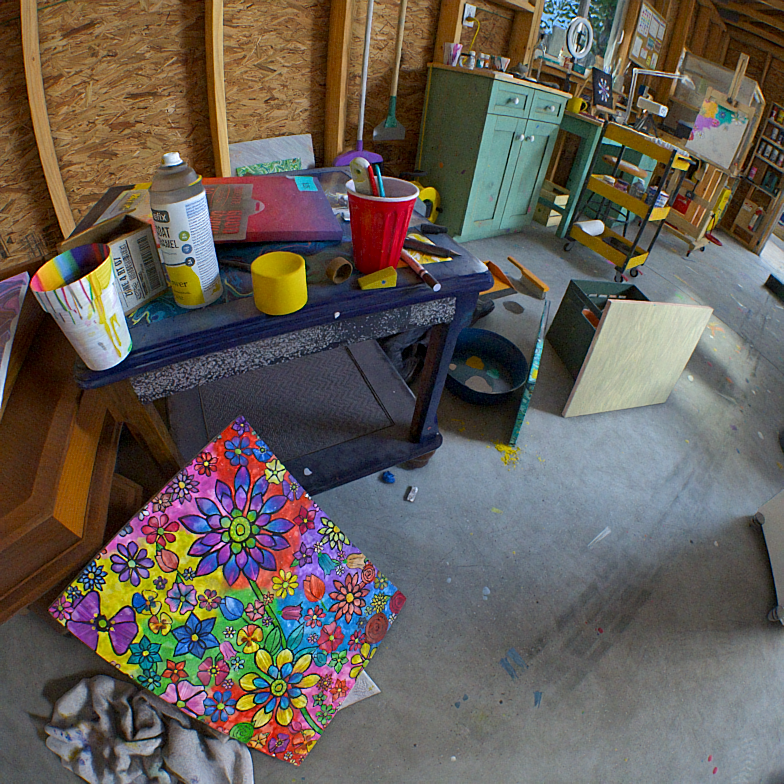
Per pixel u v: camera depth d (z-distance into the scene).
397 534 0.852
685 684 0.610
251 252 0.539
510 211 1.877
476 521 0.892
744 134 1.802
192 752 0.443
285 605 0.559
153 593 0.425
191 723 0.512
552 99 1.456
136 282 0.407
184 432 0.833
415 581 0.781
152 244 0.401
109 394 0.407
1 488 0.299
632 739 0.537
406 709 0.598
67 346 0.459
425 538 0.852
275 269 0.415
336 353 1.070
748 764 0.411
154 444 0.502
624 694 0.613
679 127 2.444
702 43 2.204
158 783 0.393
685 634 0.699
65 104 0.818
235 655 0.480
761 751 0.424
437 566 0.809
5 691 0.409
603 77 1.656
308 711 0.534
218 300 0.451
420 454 0.881
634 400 1.192
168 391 0.449
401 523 0.872
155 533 0.447
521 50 1.620
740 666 0.616
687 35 2.204
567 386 1.251
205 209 0.373
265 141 1.420
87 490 0.432
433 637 0.702
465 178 1.605
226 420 0.875
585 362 1.026
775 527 0.818
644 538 0.884
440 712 0.598
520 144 1.569
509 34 1.601
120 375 0.376
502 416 1.128
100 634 0.358
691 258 2.499
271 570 0.557
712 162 2.040
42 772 0.319
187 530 0.480
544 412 1.157
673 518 0.930
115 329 0.339
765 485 1.032
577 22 1.349
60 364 0.435
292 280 0.416
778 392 1.446
